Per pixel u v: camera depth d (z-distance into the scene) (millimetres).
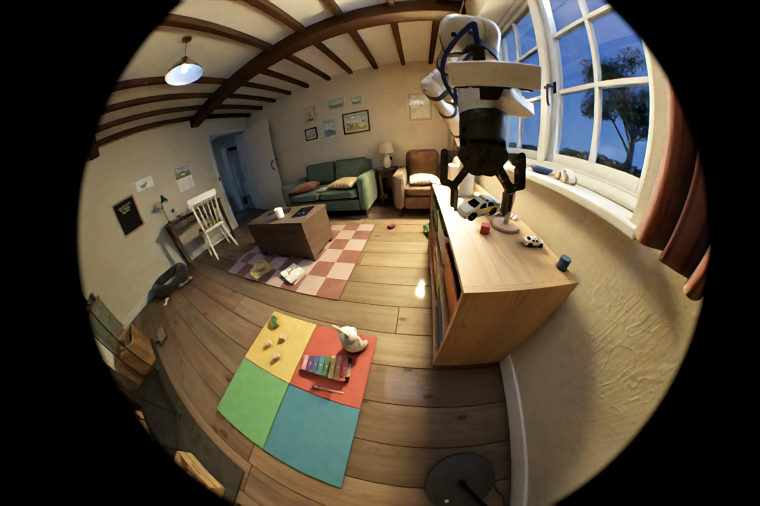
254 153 2474
